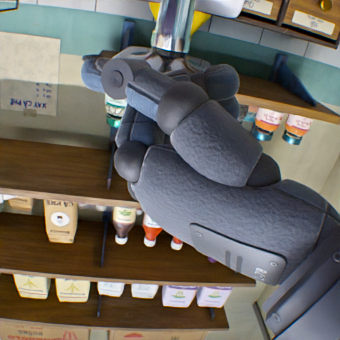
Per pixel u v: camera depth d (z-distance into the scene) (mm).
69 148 833
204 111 104
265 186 101
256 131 688
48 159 761
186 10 296
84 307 1015
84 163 780
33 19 676
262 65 802
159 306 1084
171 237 1023
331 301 77
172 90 108
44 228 934
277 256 98
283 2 524
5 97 773
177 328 1017
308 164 1008
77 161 781
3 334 989
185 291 953
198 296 1017
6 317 907
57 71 754
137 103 116
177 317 1056
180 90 107
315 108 615
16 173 679
